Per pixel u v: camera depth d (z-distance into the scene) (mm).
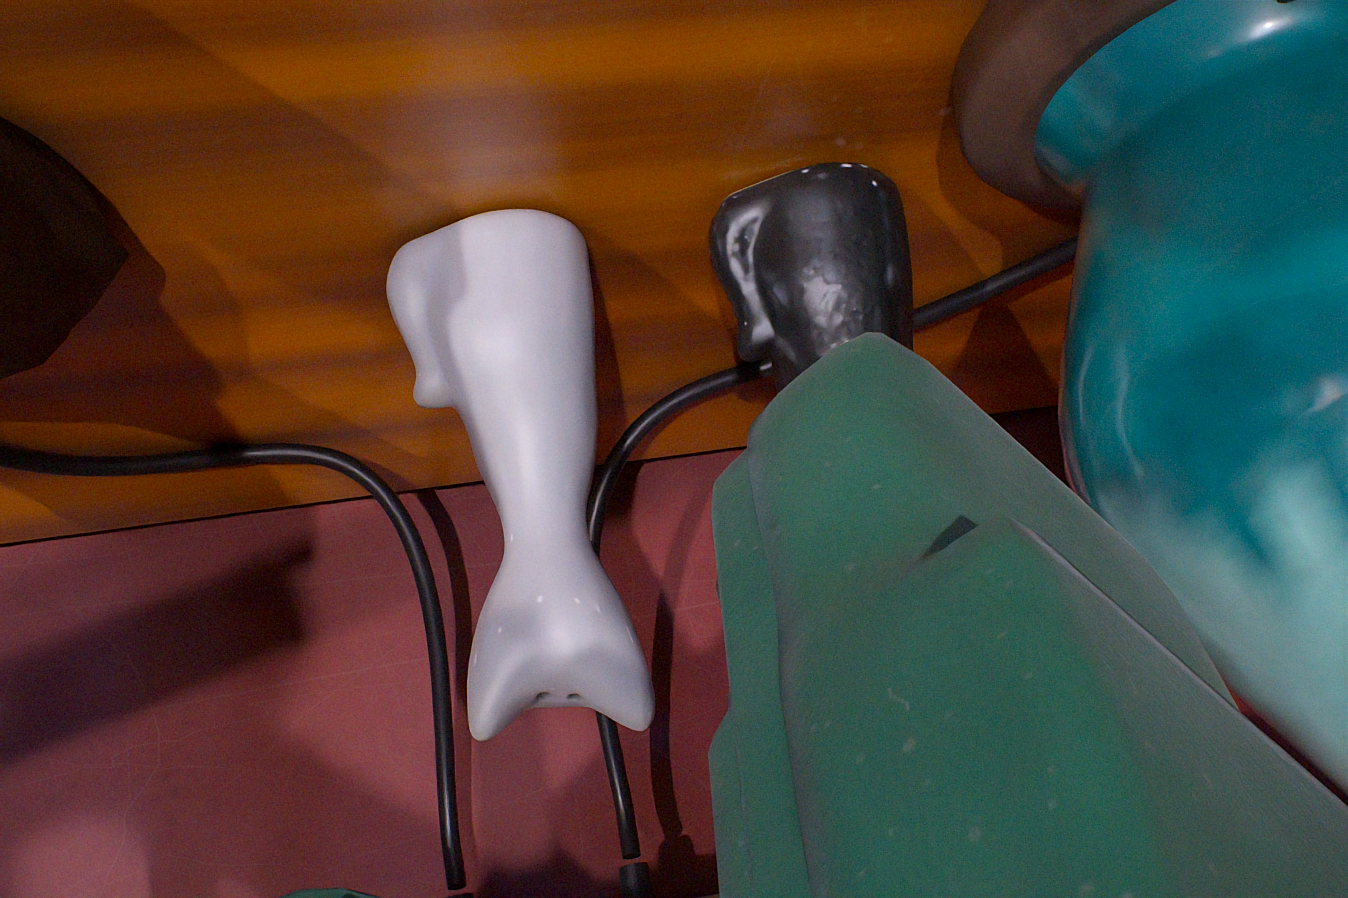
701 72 313
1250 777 53
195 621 494
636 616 511
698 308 412
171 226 329
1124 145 299
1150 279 274
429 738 489
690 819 488
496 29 288
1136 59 294
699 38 302
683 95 319
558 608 321
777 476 71
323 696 490
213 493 468
